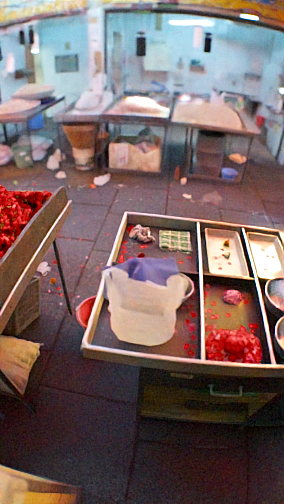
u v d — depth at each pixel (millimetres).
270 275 1066
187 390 1099
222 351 778
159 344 834
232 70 5373
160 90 5859
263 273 1075
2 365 1334
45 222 1240
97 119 3165
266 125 5158
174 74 5691
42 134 5362
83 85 6150
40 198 1203
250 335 832
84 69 5872
